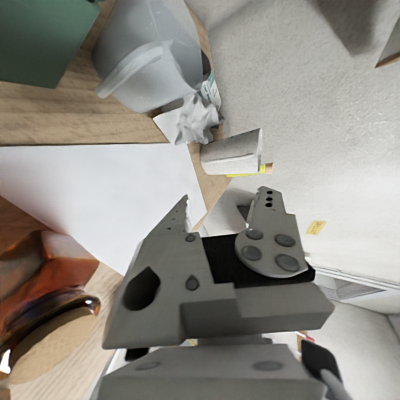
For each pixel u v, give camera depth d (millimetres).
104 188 157
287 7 284
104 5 143
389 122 357
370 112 356
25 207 107
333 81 338
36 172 110
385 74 303
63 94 122
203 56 329
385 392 1065
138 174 196
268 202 77
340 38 289
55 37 73
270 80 378
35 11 60
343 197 571
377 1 247
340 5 262
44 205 116
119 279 188
